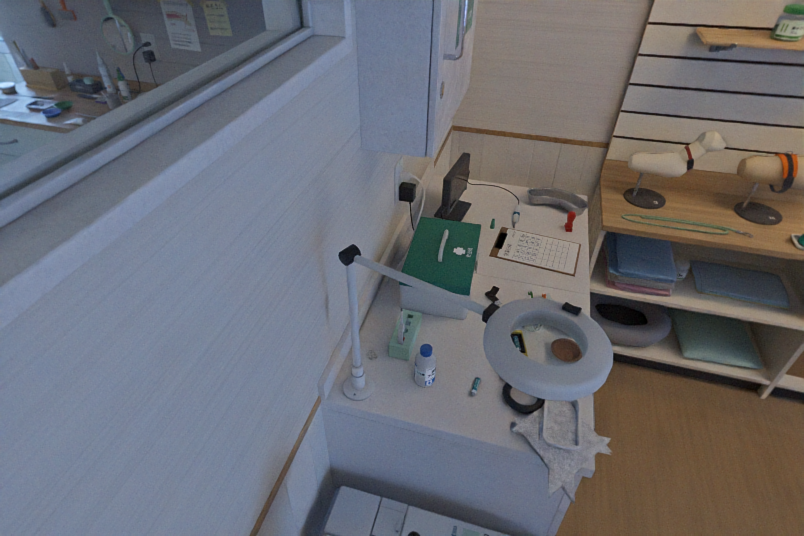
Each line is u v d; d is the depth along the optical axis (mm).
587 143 1986
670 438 1916
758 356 2109
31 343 367
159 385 516
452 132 2118
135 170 450
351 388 1039
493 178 2195
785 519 1691
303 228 796
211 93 582
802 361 1977
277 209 698
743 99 1733
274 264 720
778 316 1856
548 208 1613
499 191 1697
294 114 697
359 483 1210
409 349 1091
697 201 1896
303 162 753
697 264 2059
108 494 475
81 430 427
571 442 941
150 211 441
